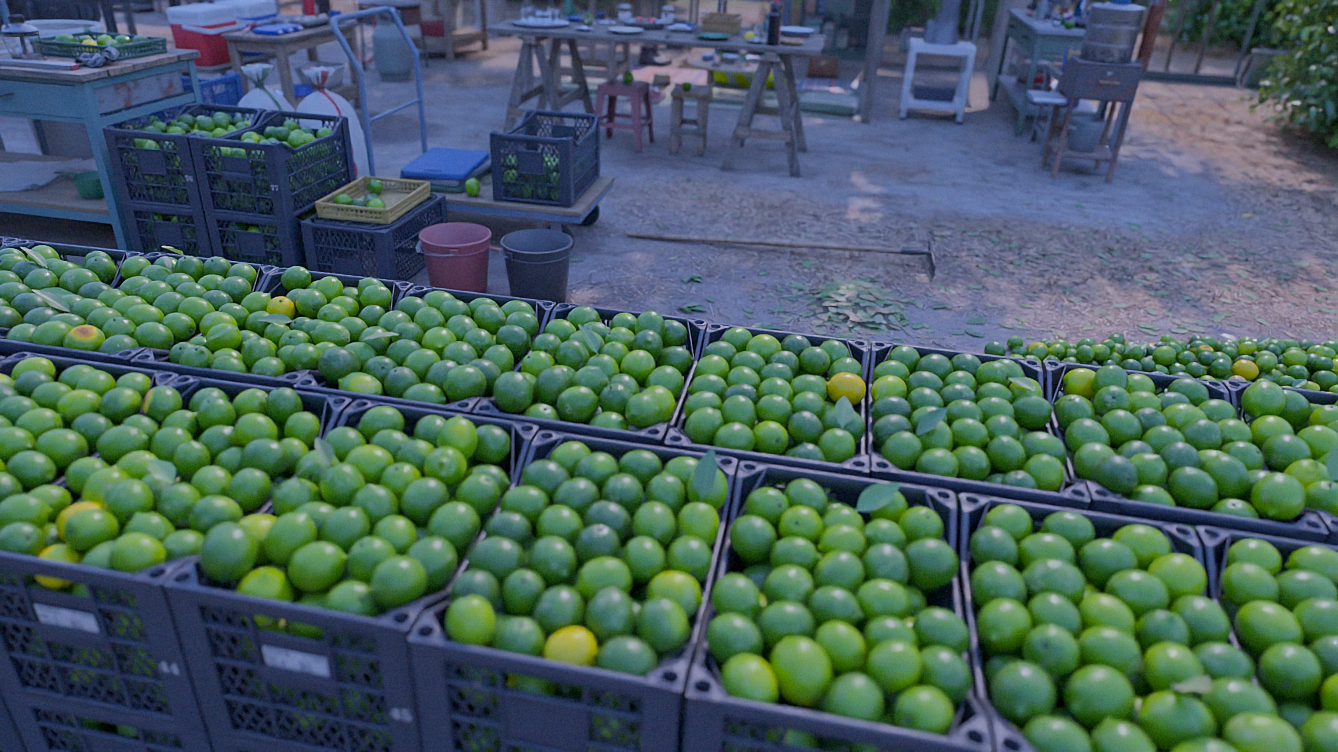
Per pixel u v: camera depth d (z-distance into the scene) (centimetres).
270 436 154.5
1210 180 568.8
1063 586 126.1
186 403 168.7
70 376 168.6
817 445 161.8
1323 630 121.4
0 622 132.6
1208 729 106.2
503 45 960.3
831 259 412.0
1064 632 115.3
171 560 128.7
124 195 349.6
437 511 136.2
